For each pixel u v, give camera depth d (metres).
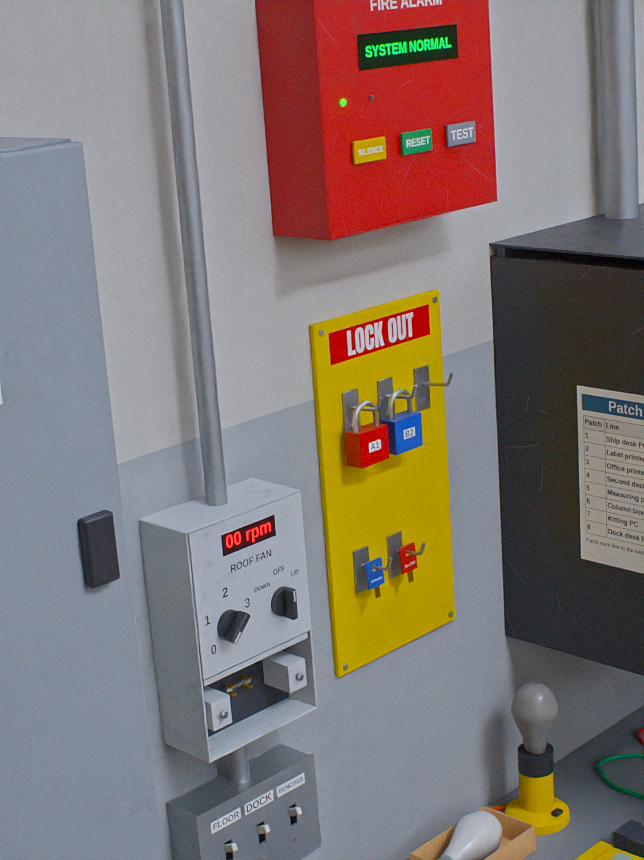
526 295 1.805
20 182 1.186
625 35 1.867
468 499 1.870
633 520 1.777
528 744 1.912
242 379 1.578
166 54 1.410
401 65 1.557
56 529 1.261
